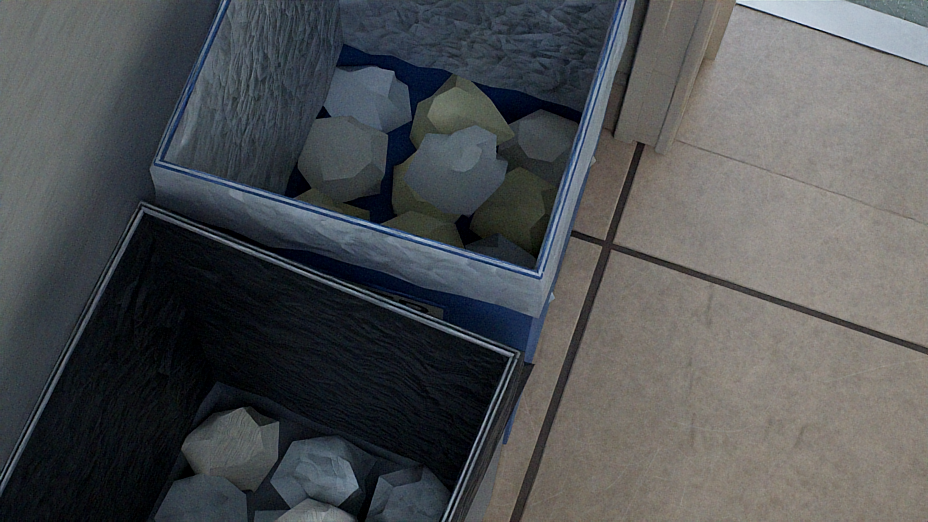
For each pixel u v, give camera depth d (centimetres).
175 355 92.2
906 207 115.8
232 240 77.1
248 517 105.7
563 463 108.0
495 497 107.1
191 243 79.0
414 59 111.7
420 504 100.4
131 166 89.4
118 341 81.0
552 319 111.9
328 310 79.9
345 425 100.6
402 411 91.4
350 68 113.1
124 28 80.8
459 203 104.4
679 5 97.9
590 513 106.8
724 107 118.6
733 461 108.3
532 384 110.1
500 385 74.7
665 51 103.7
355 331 81.0
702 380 110.5
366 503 106.3
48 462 76.9
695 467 108.1
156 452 96.0
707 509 107.0
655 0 97.7
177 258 82.0
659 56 104.6
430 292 83.6
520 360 75.5
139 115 87.8
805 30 121.3
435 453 97.5
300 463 100.9
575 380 110.3
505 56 107.5
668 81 107.2
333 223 78.0
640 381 110.4
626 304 112.5
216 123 86.0
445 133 110.1
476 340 75.5
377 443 101.4
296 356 90.2
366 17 108.1
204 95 82.3
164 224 78.0
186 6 89.6
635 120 113.4
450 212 104.8
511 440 108.6
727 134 117.7
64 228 81.7
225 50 83.8
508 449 108.3
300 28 98.8
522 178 110.0
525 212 108.0
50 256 81.0
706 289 113.1
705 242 114.4
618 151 117.0
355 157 109.2
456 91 111.2
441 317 86.5
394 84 111.8
